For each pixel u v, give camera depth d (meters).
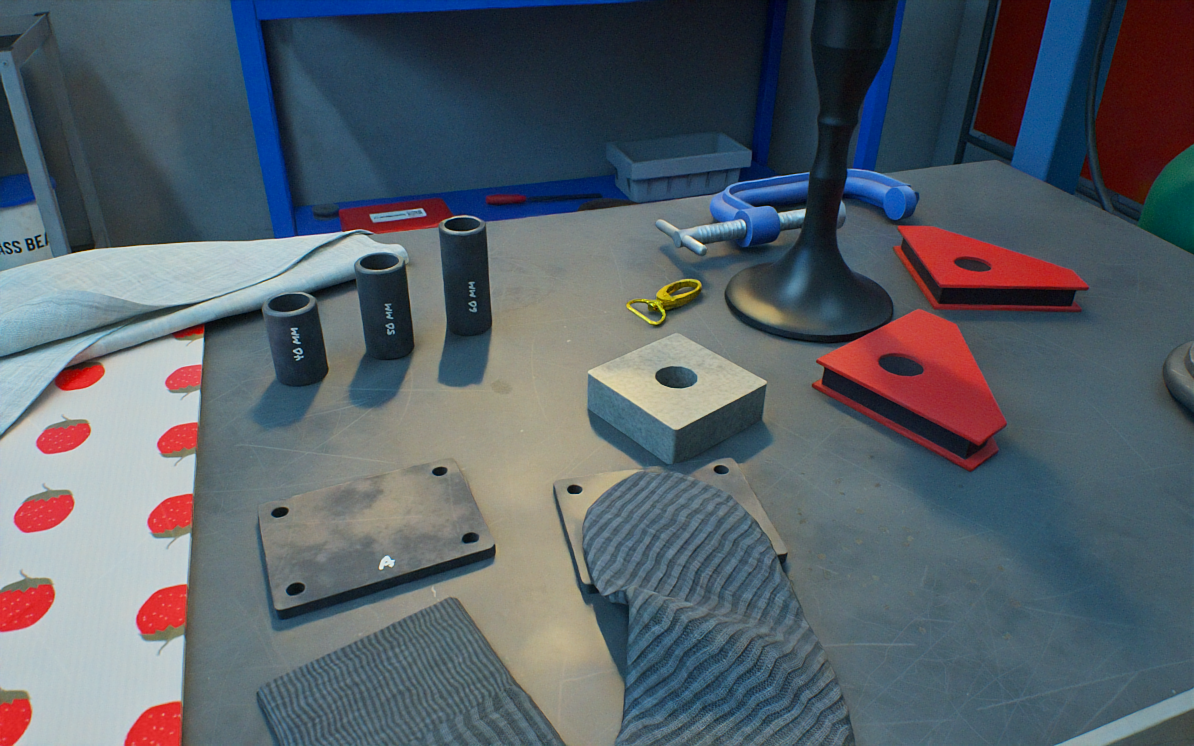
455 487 0.356
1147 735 0.245
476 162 2.461
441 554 0.323
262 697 0.273
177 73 2.110
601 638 0.297
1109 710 0.273
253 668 0.285
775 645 0.279
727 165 2.406
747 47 2.557
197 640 0.295
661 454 0.379
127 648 0.287
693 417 0.374
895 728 0.269
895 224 0.612
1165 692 0.278
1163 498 0.362
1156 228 0.685
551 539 0.338
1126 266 0.557
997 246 0.581
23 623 0.294
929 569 0.327
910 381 0.408
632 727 0.263
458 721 0.264
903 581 0.321
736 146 2.461
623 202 2.323
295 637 0.297
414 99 2.322
